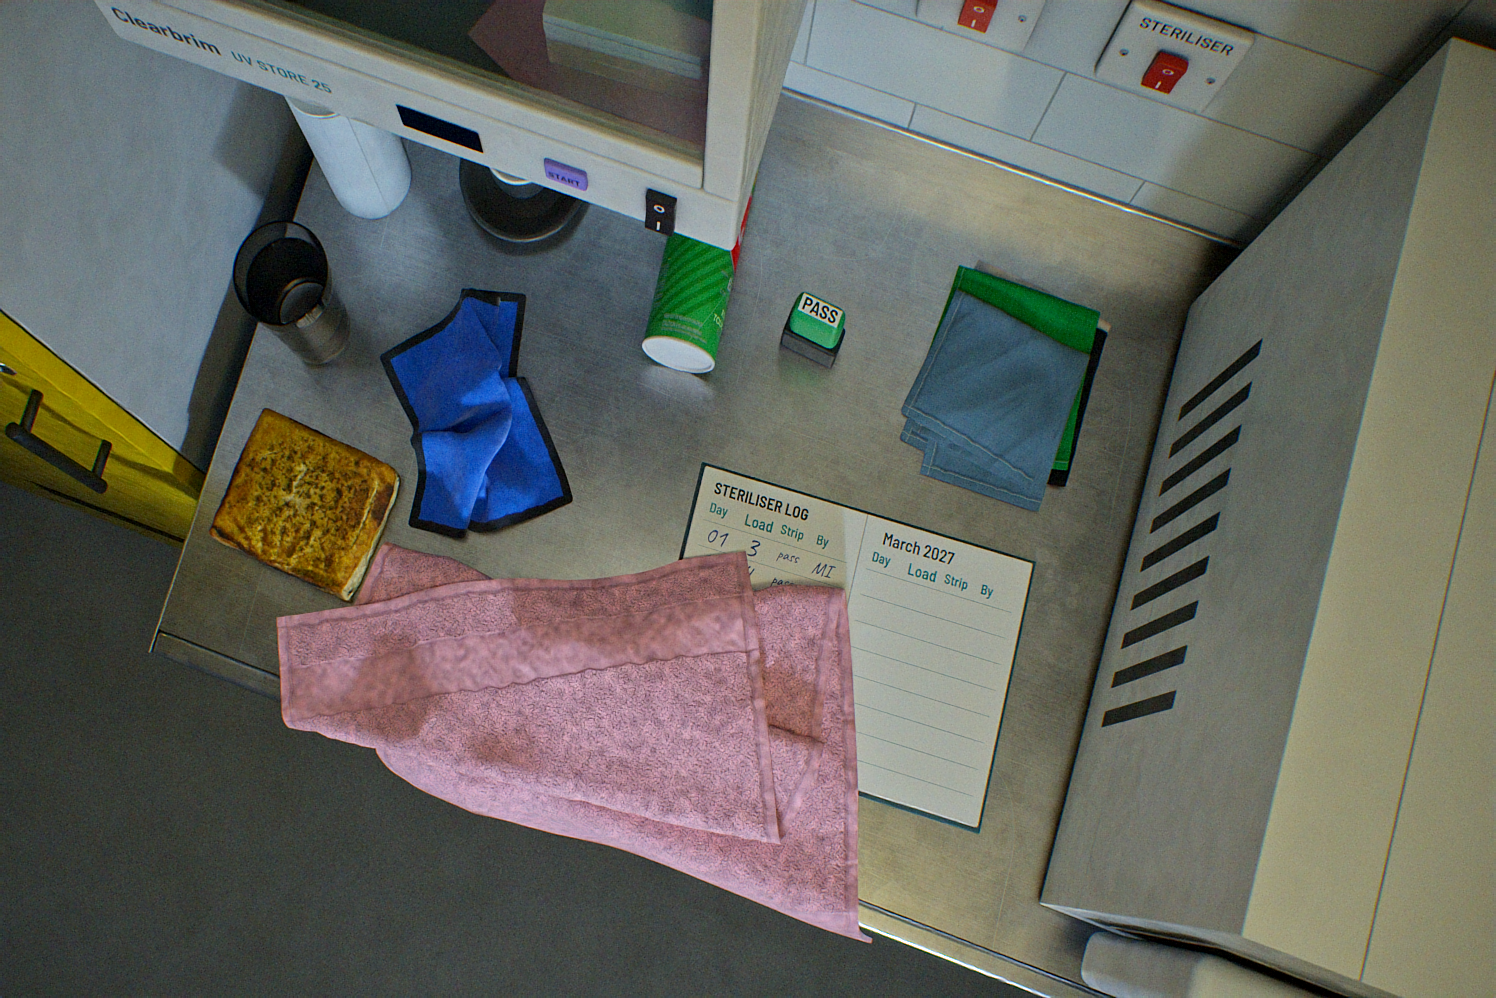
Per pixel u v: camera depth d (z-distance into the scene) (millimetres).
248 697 2062
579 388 1176
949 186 1184
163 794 2047
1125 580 1113
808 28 1052
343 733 1129
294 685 1144
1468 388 744
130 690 2069
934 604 1131
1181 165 1044
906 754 1115
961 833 1117
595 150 724
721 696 1103
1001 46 988
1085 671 1131
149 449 1139
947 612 1129
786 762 1100
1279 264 954
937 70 1043
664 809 1105
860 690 1123
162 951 2016
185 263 1105
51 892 2033
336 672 1142
